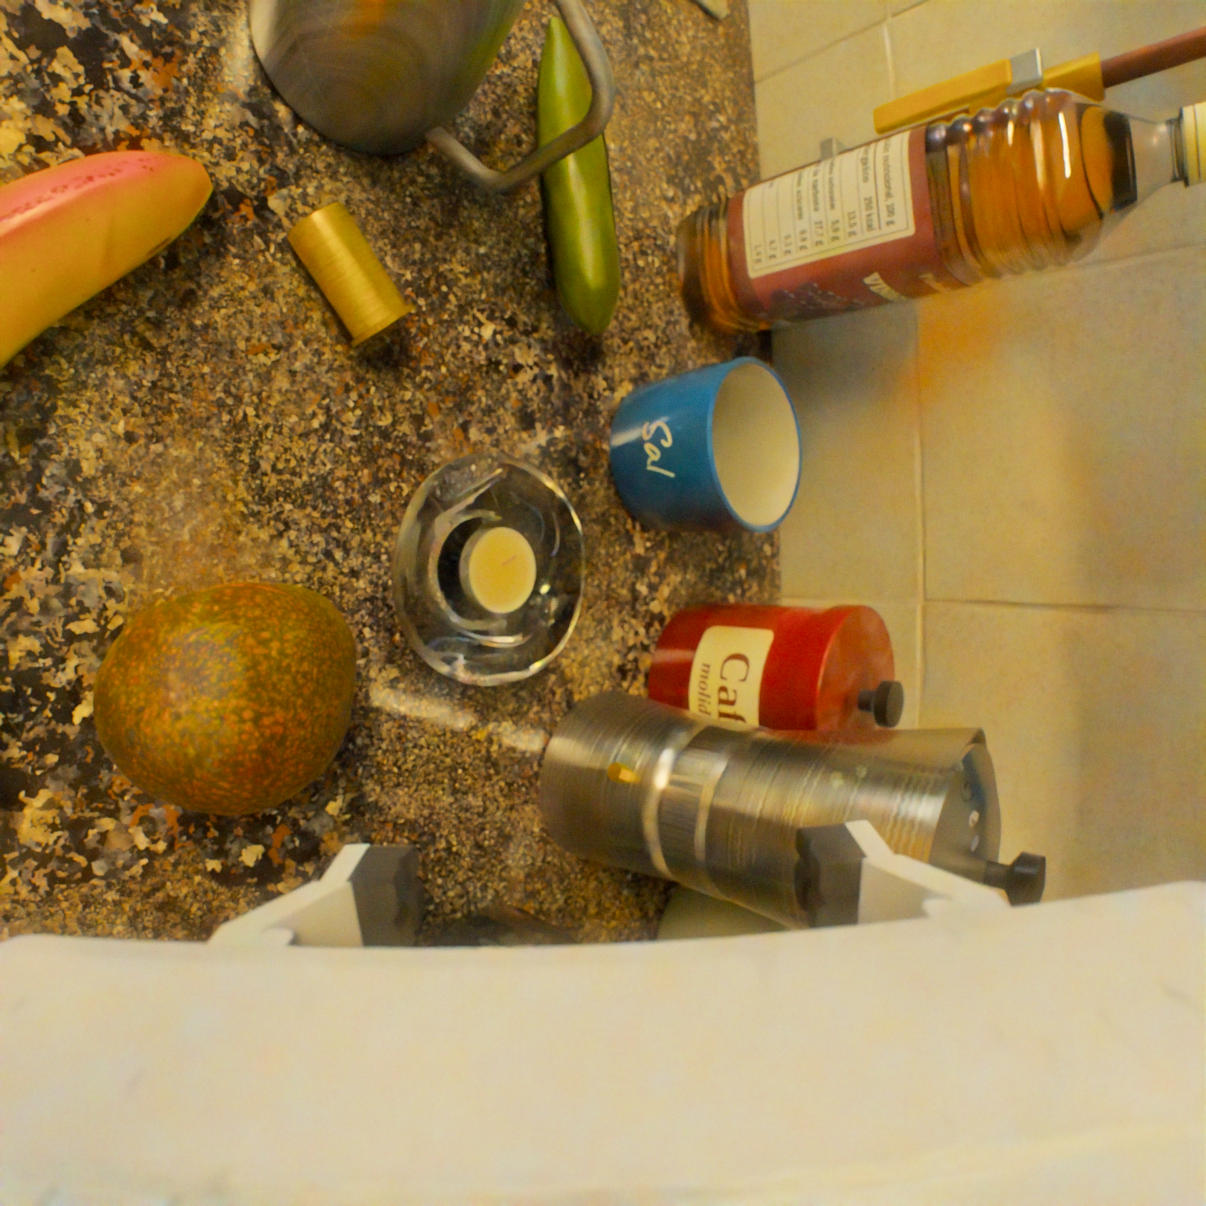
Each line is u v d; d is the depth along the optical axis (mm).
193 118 222
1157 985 72
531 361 344
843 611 364
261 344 248
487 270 322
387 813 296
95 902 212
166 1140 60
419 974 85
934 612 455
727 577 474
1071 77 326
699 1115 63
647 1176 57
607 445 386
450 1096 66
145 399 220
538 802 360
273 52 228
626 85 384
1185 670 355
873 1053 69
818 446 501
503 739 342
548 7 338
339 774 279
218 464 240
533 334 344
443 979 84
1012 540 415
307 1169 57
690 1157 58
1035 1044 67
